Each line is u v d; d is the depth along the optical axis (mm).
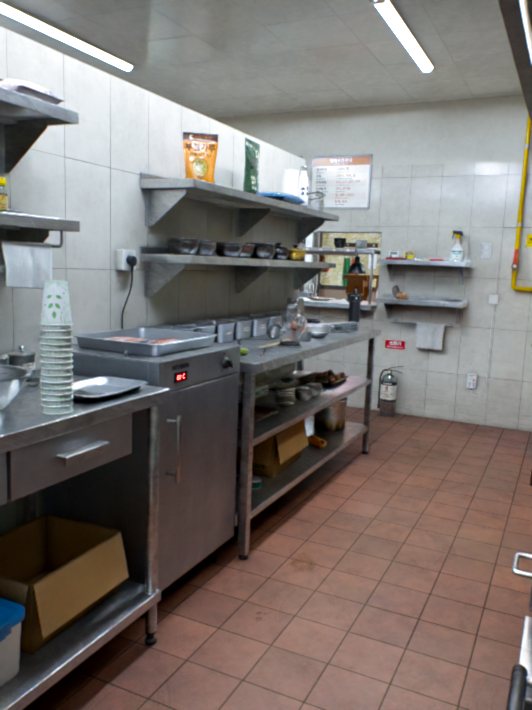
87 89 2347
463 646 2118
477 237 5033
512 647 2125
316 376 3926
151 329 2603
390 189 5286
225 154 3290
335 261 11435
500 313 5025
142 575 2154
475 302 5097
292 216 4106
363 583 2510
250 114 5710
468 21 3408
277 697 1833
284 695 1843
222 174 3283
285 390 3199
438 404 5323
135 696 1815
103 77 2418
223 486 2507
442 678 1949
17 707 1529
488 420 5162
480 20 3389
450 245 5130
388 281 5384
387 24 3490
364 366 5565
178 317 3042
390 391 5309
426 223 5191
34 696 1578
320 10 3334
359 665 1994
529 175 4820
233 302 3526
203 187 2633
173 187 2609
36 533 2089
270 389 3665
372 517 3175
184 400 2183
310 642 2105
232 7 3340
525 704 665
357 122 5340
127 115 2564
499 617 2305
